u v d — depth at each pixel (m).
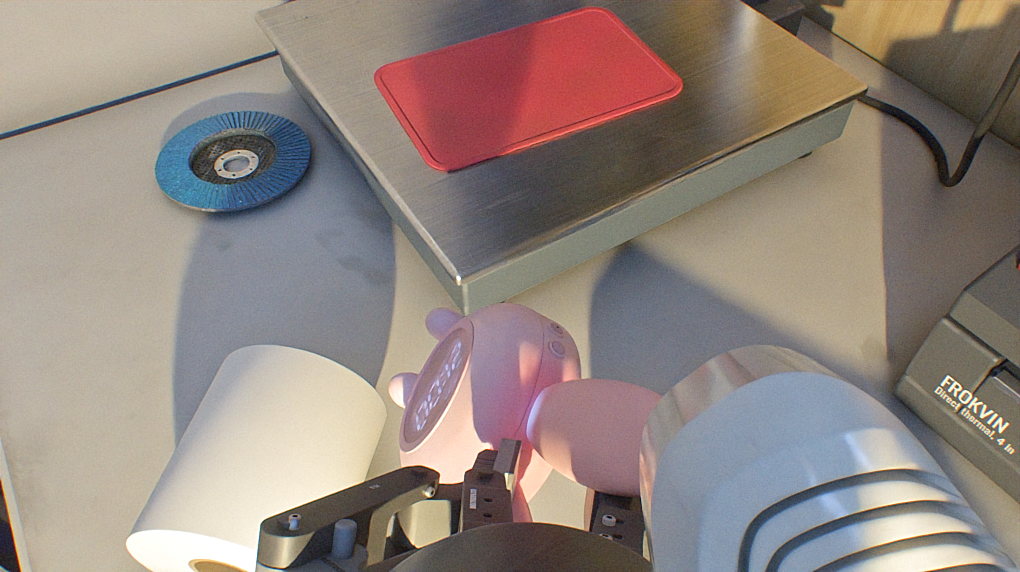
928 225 0.634
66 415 0.521
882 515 0.070
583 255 0.577
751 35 0.667
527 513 0.258
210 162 0.674
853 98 0.621
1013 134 0.696
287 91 0.744
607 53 0.648
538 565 0.119
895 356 0.553
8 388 0.535
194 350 0.554
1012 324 0.430
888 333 0.566
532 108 0.602
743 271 0.603
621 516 0.196
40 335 0.562
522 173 0.558
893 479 0.071
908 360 0.551
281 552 0.173
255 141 0.691
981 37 0.684
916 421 0.520
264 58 0.791
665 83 0.622
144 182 0.663
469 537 0.132
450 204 0.537
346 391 0.433
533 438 0.272
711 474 0.072
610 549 0.131
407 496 0.206
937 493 0.072
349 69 0.635
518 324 0.301
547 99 0.609
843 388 0.073
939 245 0.620
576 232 0.553
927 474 0.075
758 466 0.070
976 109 0.715
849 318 0.574
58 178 0.665
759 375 0.075
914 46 0.740
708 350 0.555
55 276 0.597
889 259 0.611
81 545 0.466
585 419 0.239
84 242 0.619
